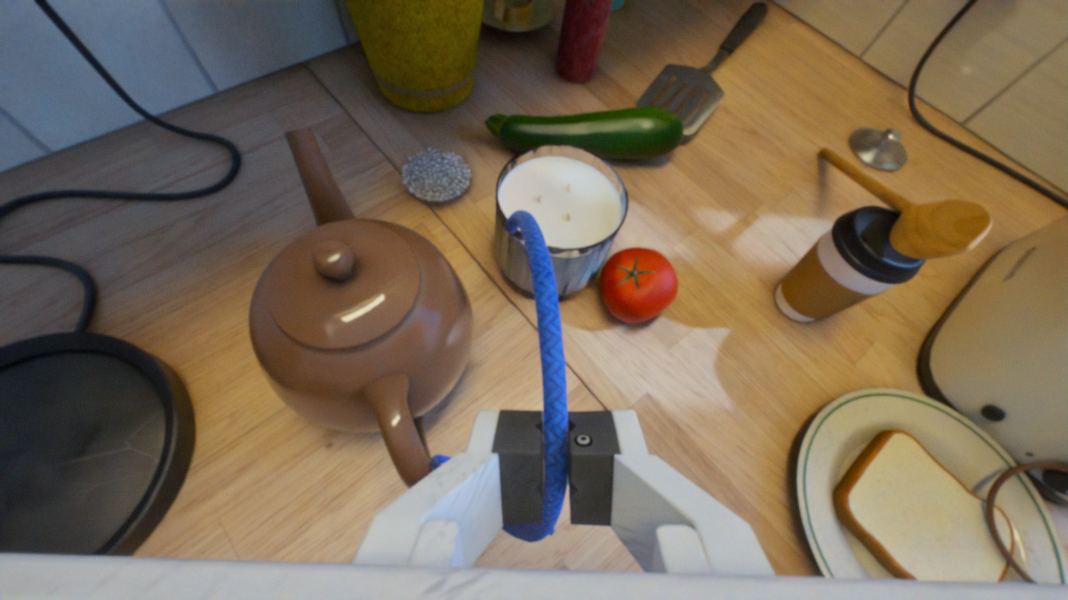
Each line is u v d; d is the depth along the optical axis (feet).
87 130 1.348
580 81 1.704
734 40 1.867
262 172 1.383
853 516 1.029
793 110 1.766
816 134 1.716
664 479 0.241
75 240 1.221
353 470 1.032
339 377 0.764
